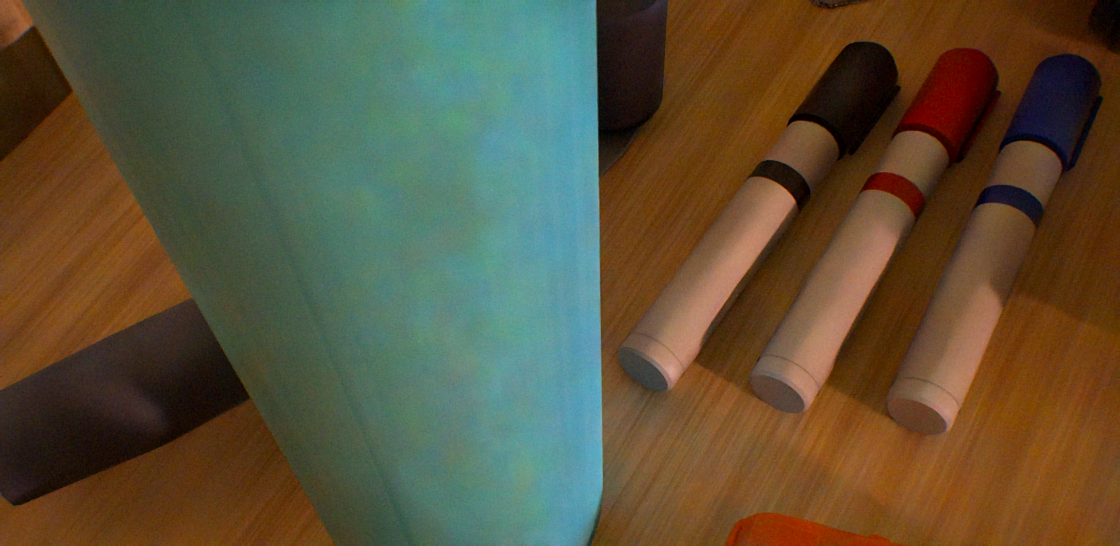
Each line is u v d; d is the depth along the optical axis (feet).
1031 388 1.065
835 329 1.045
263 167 0.440
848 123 1.163
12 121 1.347
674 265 1.151
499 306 0.567
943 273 1.089
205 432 1.083
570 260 0.600
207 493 1.052
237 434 1.080
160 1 0.371
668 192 1.197
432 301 0.535
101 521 1.043
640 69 1.142
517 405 0.660
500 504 0.757
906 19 1.302
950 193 1.179
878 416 1.058
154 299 1.161
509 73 0.446
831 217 1.171
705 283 1.069
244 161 0.438
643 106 1.192
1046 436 1.041
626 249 1.164
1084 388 1.062
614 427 1.065
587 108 0.537
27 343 1.142
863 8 1.313
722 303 1.074
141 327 0.978
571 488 0.829
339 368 0.577
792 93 1.256
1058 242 1.143
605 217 1.185
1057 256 1.135
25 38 1.312
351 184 0.452
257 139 0.426
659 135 1.235
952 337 1.028
